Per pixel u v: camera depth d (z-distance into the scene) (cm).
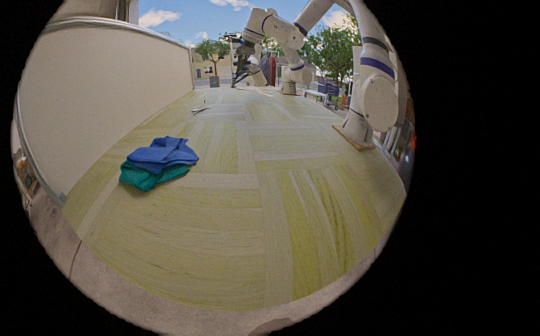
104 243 11.7
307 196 19.5
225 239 15.8
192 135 47.9
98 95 36.8
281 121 52.3
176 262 12.2
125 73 51.3
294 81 94.0
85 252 33.0
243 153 35.3
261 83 85.2
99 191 23.8
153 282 8.1
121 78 49.2
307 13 22.0
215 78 573.2
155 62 77.9
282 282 7.0
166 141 43.3
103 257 8.8
